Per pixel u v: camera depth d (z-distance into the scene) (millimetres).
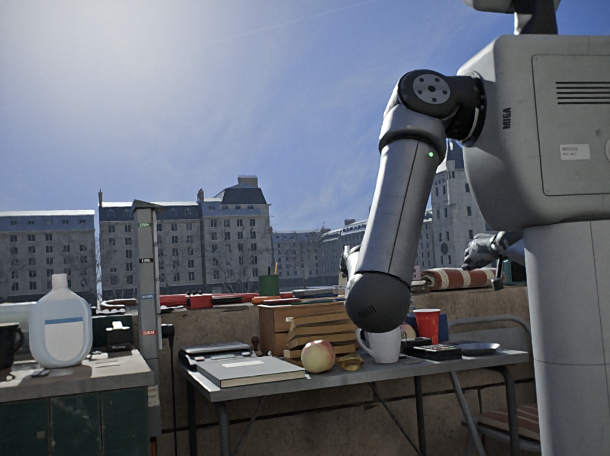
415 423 2067
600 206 886
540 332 921
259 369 1360
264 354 1780
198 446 1815
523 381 2241
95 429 1128
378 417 2022
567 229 883
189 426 1706
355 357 1383
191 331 1835
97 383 1133
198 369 1496
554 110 883
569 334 879
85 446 1120
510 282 2343
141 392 1161
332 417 1968
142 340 1428
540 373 927
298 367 1356
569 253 881
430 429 2085
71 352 1305
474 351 1496
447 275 2189
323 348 1362
